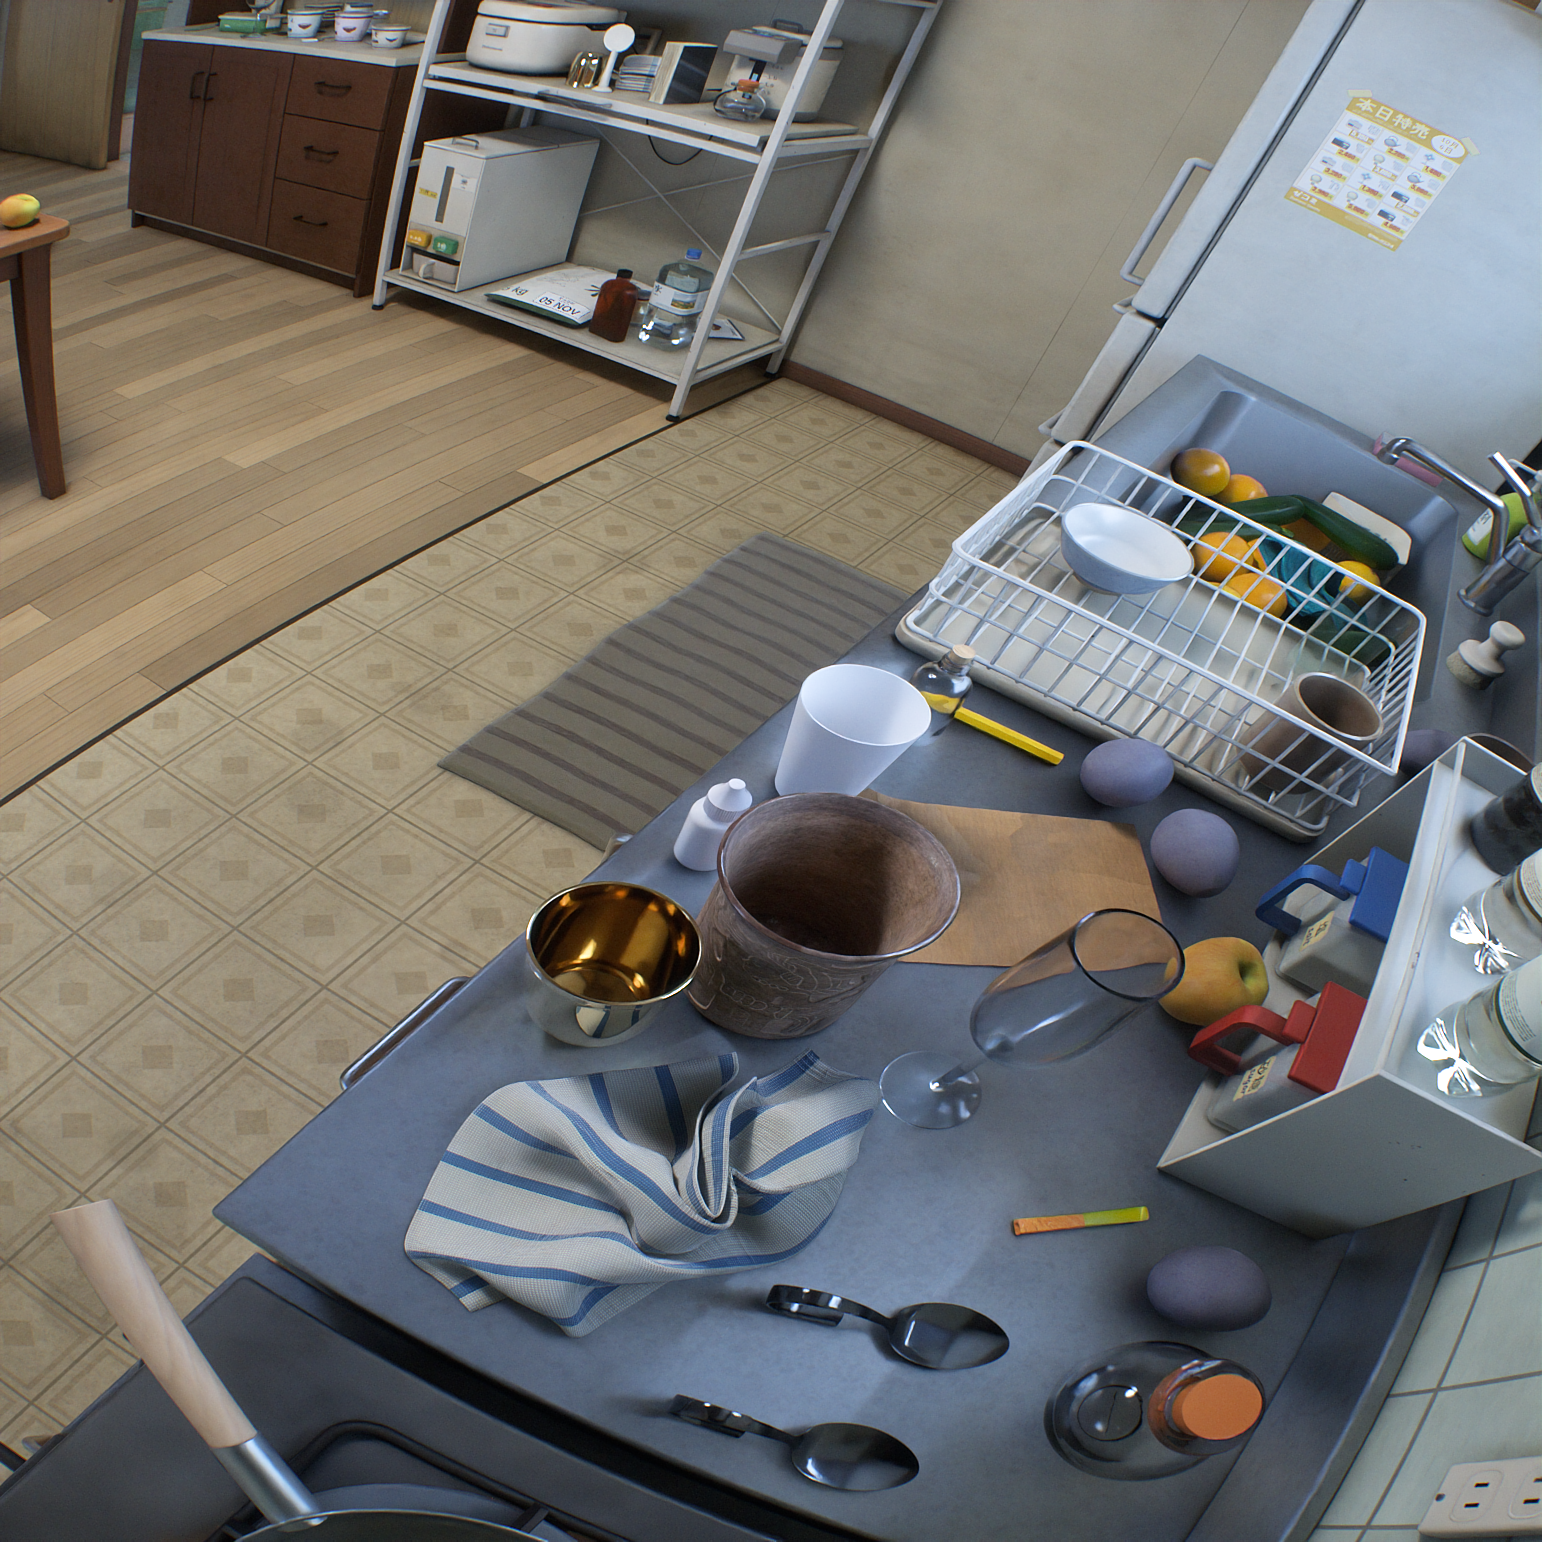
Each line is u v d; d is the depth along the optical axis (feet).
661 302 7.683
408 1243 1.628
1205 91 5.644
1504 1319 1.411
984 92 6.345
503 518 6.898
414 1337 1.531
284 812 5.079
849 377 8.778
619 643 6.302
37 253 4.544
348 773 5.320
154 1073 4.055
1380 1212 1.798
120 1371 3.138
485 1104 1.806
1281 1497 1.376
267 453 6.874
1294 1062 1.911
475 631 6.165
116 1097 3.932
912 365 8.431
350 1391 1.425
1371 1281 1.789
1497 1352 1.350
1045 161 6.602
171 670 5.474
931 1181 1.932
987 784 2.653
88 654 5.405
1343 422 5.209
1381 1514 1.192
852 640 6.798
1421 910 1.946
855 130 6.810
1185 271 5.013
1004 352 7.979
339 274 8.658
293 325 8.130
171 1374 1.051
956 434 8.710
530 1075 1.908
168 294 8.198
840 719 2.451
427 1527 1.196
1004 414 8.394
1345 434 4.954
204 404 7.131
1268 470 5.159
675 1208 1.605
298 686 5.608
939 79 6.394
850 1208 1.863
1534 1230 1.549
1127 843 2.623
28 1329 3.130
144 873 4.663
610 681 6.090
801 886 2.128
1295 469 5.083
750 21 6.524
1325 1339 1.743
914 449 8.646
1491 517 4.250
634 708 6.012
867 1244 1.819
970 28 5.953
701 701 6.160
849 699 2.404
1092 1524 1.472
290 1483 1.036
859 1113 1.889
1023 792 2.663
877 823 1.939
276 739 5.349
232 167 7.926
